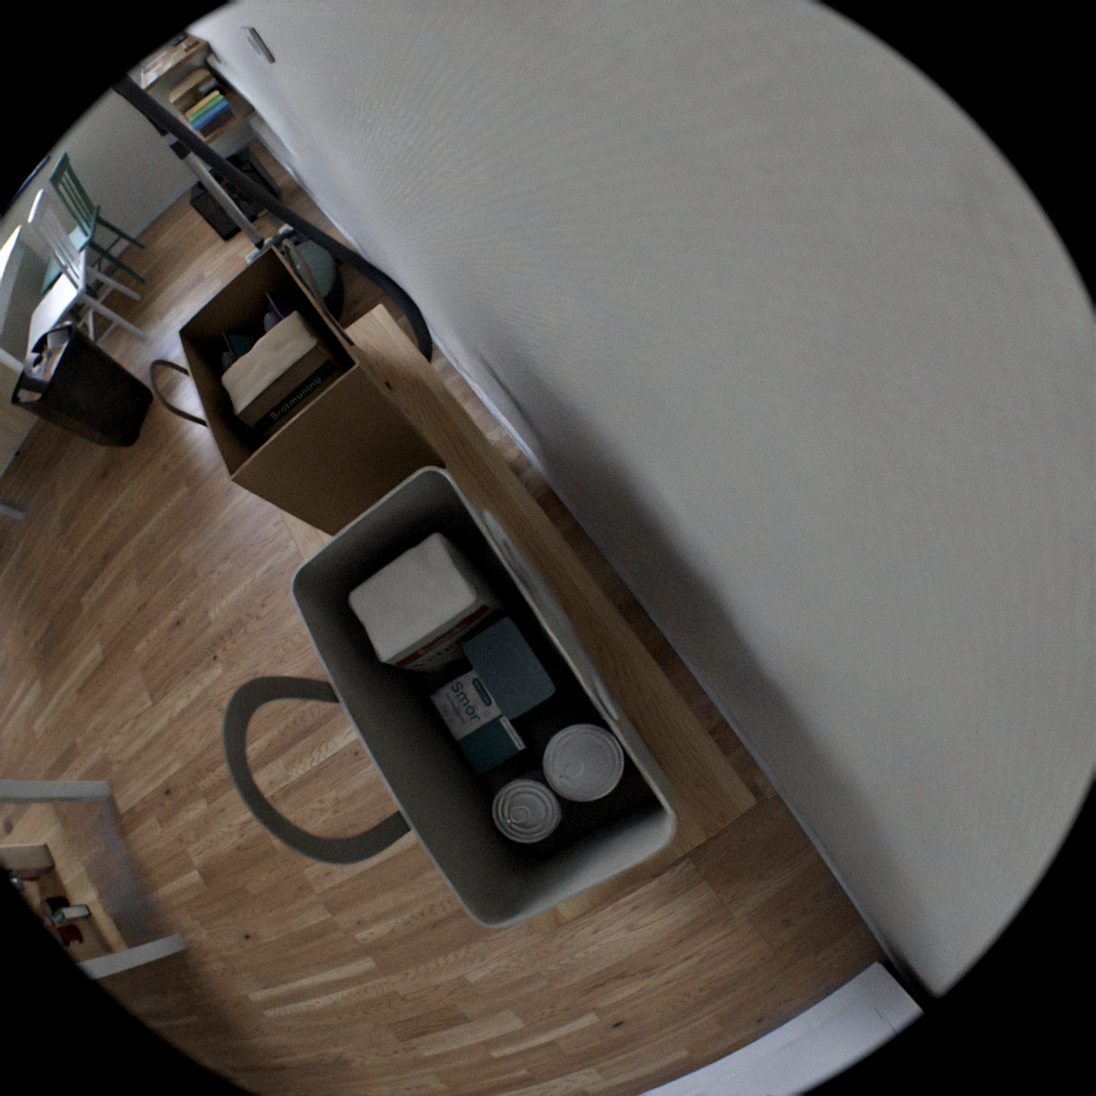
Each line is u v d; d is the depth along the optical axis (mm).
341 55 310
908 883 415
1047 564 104
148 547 1498
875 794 391
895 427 148
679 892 978
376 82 310
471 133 268
